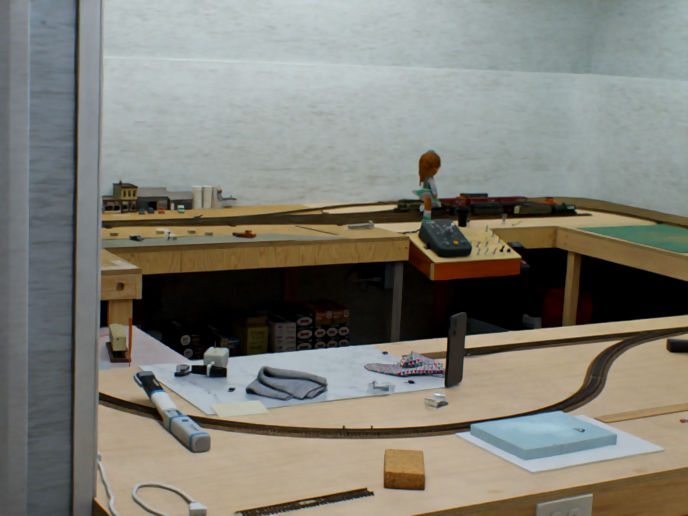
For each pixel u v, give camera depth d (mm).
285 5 5048
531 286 5390
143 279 4818
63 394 1801
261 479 1956
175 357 3305
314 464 2037
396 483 1940
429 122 5466
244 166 5054
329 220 4740
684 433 2303
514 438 2148
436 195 4693
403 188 5457
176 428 2128
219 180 5010
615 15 5736
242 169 5052
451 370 2520
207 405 2321
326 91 5184
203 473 1970
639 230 4907
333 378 2549
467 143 5587
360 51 5258
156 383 2284
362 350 2791
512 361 2770
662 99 5470
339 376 2566
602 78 5778
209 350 2578
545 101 5767
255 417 2272
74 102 1736
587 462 2101
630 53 5662
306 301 4965
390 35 5318
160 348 3391
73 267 1776
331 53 5191
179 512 1806
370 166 5353
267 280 5222
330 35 5174
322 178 5245
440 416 2334
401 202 5046
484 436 2183
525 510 1950
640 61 5609
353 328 5477
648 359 2849
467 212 4765
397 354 2782
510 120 5685
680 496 2121
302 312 4769
